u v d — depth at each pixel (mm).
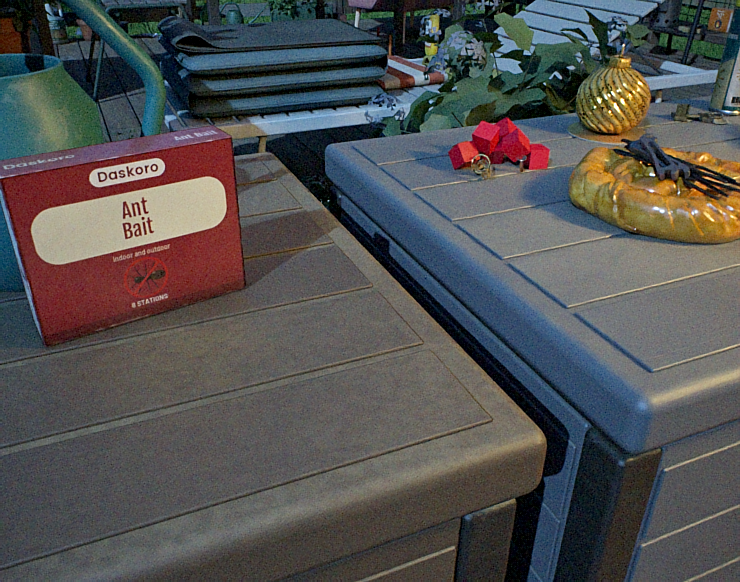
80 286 447
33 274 427
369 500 347
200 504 334
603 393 438
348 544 354
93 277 450
